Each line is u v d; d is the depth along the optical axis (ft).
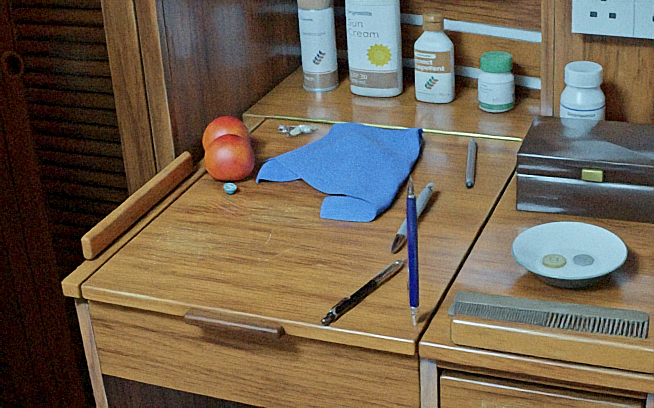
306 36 4.840
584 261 3.358
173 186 4.073
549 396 3.041
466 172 4.034
